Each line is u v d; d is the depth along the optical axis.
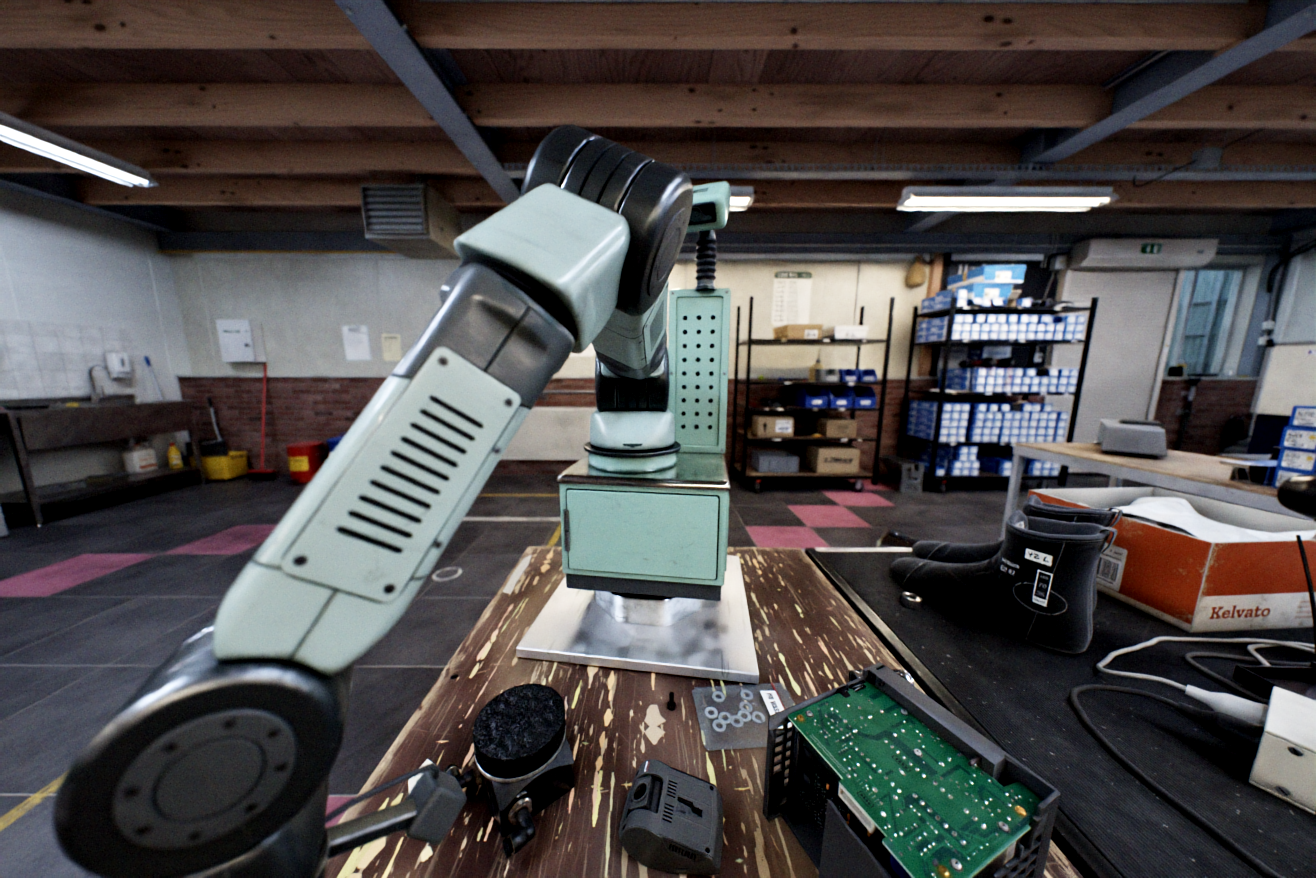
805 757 0.338
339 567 0.157
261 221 4.321
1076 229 4.325
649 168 0.241
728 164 2.808
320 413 4.513
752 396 4.475
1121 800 0.392
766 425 3.914
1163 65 2.148
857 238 4.258
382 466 0.164
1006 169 2.988
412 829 0.213
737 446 4.573
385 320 4.487
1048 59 2.176
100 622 1.897
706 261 0.670
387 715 1.389
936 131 2.828
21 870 0.956
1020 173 2.830
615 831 0.356
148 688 0.135
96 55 2.166
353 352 4.543
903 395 4.474
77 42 1.844
